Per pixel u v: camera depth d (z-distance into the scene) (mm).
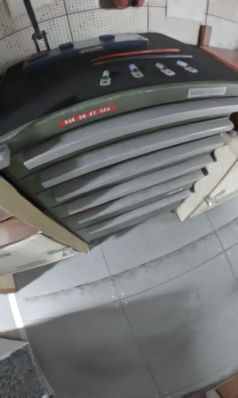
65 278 1010
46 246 662
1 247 519
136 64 289
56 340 825
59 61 338
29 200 455
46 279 1010
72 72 292
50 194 422
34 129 237
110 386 658
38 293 969
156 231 1102
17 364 570
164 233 1092
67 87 262
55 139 275
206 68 284
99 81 261
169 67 279
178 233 1084
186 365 690
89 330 858
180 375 658
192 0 314
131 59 293
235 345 692
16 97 275
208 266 971
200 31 467
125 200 592
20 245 539
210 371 632
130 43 345
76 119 253
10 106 262
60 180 343
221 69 287
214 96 289
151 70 273
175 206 961
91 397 608
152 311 890
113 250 1071
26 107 249
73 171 335
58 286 989
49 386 640
